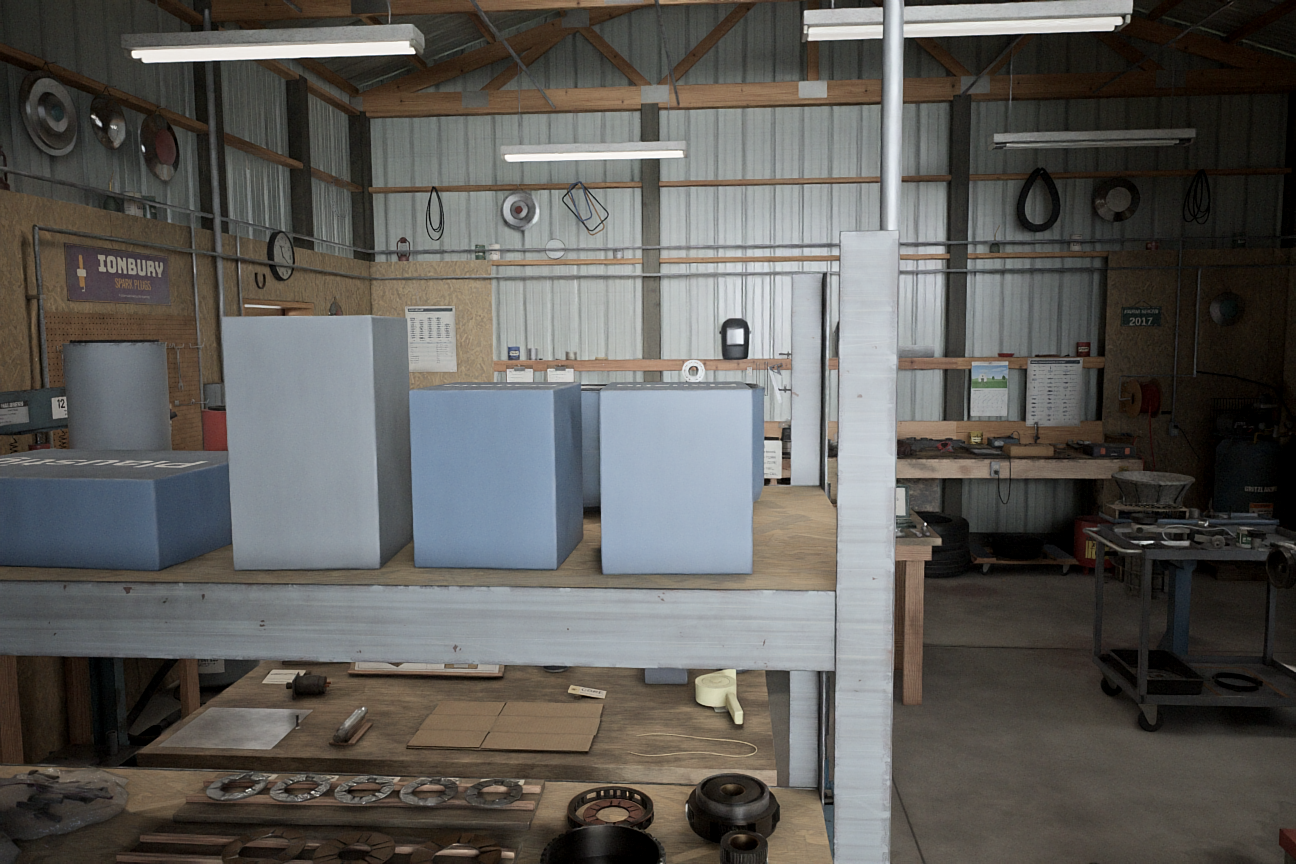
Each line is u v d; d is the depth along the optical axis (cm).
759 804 101.4
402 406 78.8
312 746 227.9
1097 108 747.1
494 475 70.8
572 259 779.4
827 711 355.1
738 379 788.0
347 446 70.8
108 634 68.9
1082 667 520.3
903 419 780.6
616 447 68.6
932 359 760.4
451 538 71.6
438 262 784.6
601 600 65.7
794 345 107.8
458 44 771.4
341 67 738.0
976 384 758.7
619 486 68.9
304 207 676.7
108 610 68.7
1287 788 381.8
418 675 273.3
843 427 63.0
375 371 70.9
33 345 406.4
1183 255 737.6
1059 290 762.6
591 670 277.6
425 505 71.6
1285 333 737.1
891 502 63.2
